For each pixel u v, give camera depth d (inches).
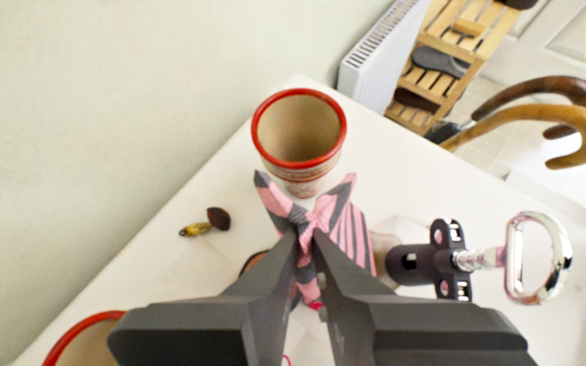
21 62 7.23
